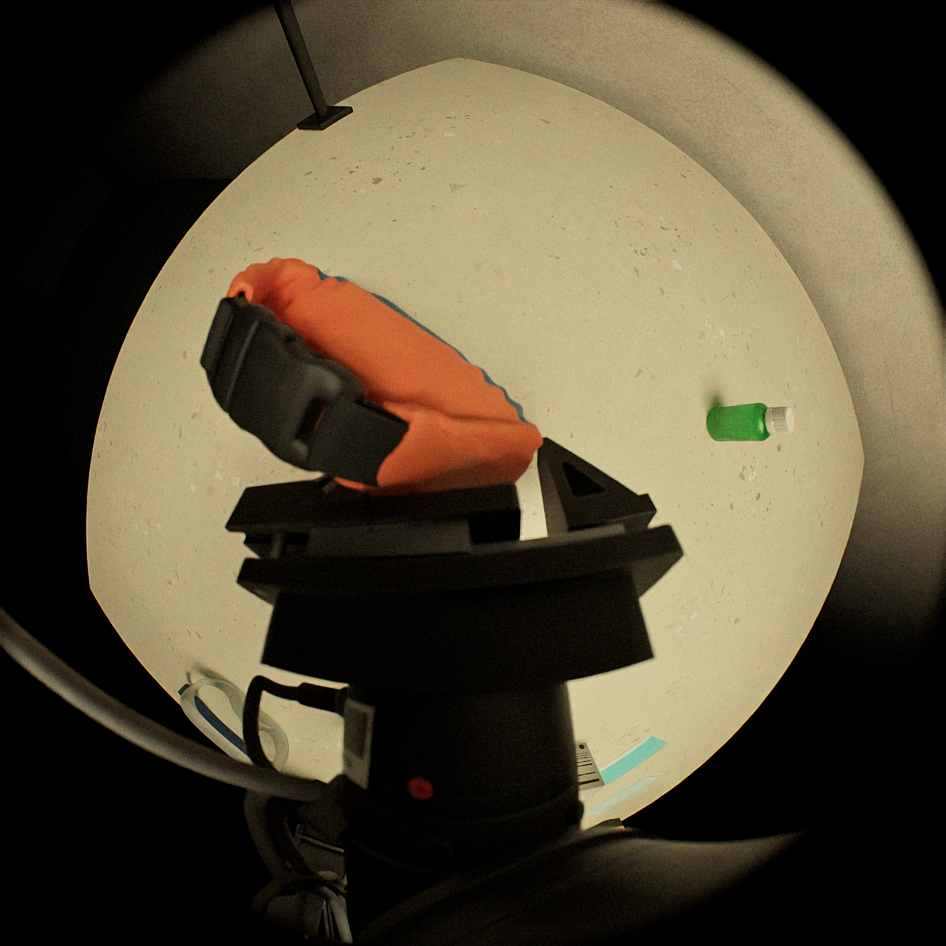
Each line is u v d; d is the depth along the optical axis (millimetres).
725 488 210
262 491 73
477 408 95
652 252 194
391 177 179
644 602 212
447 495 63
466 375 99
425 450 69
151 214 736
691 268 196
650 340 198
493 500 60
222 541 192
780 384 209
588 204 188
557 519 93
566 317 194
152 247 788
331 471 62
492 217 187
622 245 192
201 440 186
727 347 202
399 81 159
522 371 195
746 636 229
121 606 187
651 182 188
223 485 189
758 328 203
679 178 188
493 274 190
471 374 101
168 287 171
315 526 63
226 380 51
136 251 766
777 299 203
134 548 185
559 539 59
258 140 479
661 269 195
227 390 52
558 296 193
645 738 230
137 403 177
